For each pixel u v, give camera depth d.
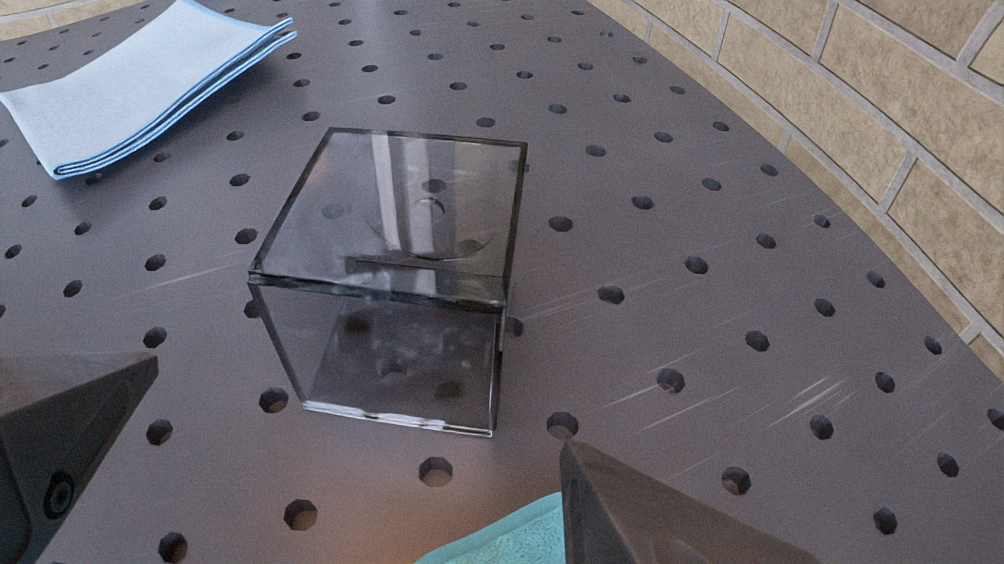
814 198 0.313
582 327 0.243
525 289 0.256
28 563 0.066
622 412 0.215
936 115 0.308
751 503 0.188
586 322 0.245
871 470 0.194
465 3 0.488
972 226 0.301
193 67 0.376
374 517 0.183
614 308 0.250
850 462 0.197
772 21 0.435
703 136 0.350
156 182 0.303
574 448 0.109
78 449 0.080
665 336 0.240
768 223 0.295
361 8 0.479
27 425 0.065
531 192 0.303
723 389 0.222
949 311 0.332
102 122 0.336
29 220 0.280
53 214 0.284
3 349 0.216
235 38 0.391
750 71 0.484
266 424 0.205
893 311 0.253
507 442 0.205
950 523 0.175
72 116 0.340
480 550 0.161
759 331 0.244
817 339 0.240
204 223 0.280
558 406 0.216
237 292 0.249
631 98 0.378
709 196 0.308
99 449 0.087
